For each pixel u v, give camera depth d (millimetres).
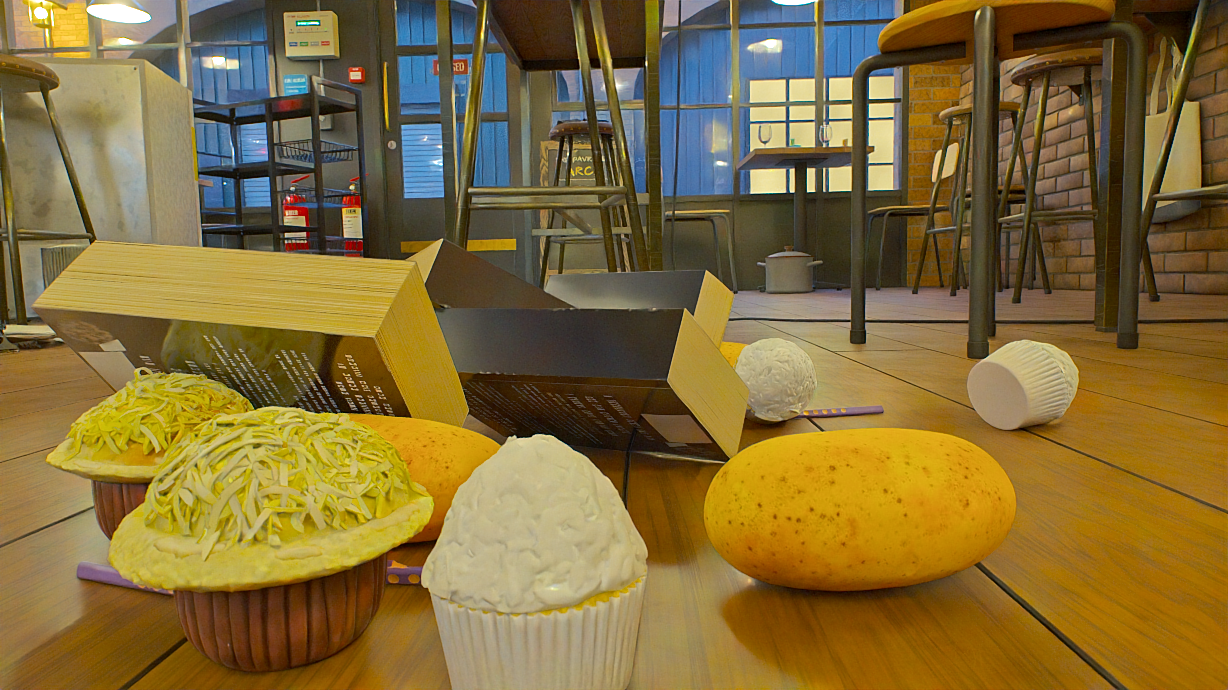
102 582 299
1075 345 1105
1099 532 331
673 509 377
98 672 231
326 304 339
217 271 362
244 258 367
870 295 3459
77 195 2395
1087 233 3419
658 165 1852
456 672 204
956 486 257
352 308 335
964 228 3122
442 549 205
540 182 4463
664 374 385
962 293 3448
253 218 4997
